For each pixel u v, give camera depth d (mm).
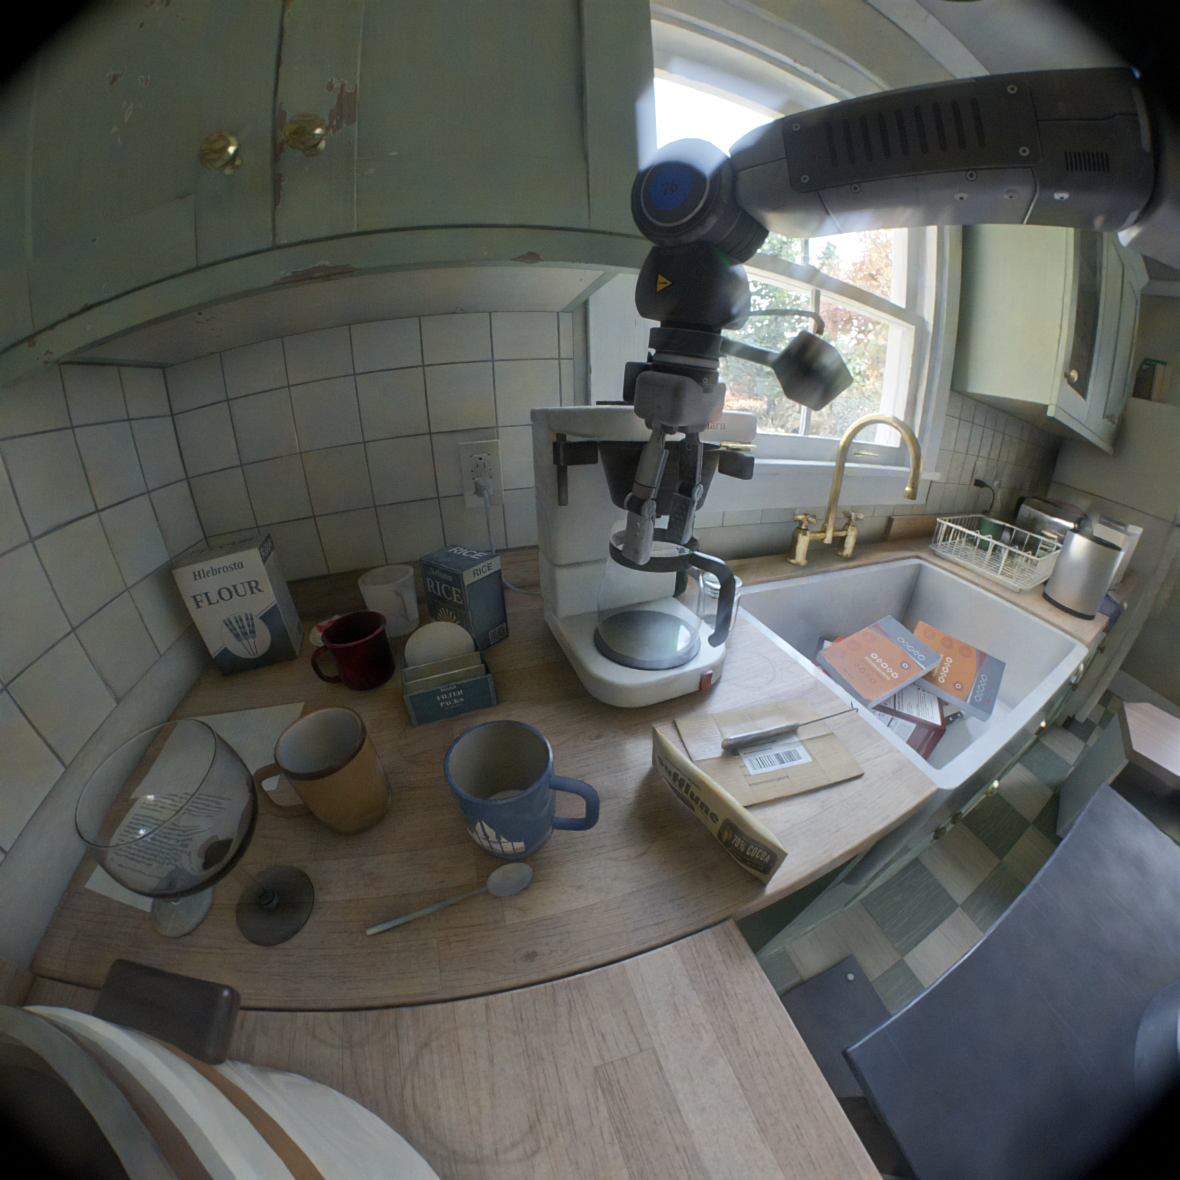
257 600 480
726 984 194
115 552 337
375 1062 145
